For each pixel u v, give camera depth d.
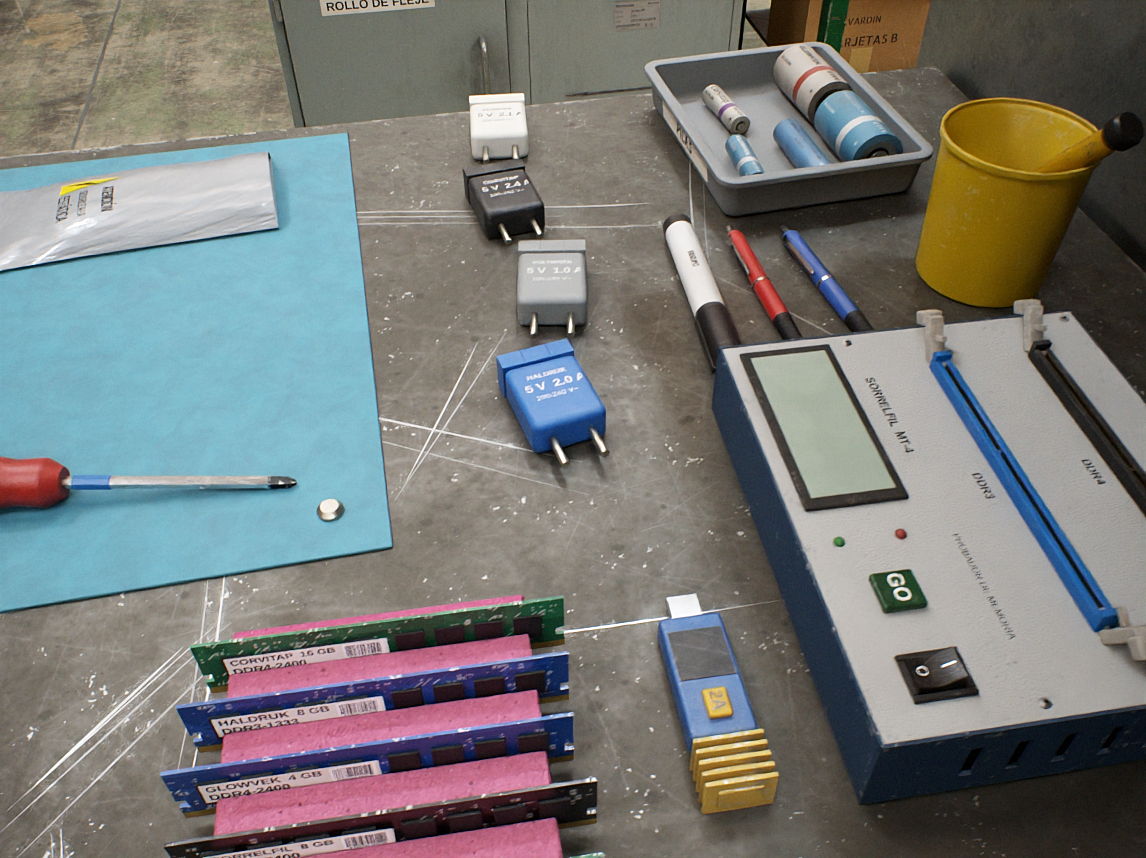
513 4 1.886
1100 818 0.350
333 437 0.484
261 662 0.371
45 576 0.426
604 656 0.398
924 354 0.458
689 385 0.511
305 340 0.536
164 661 0.398
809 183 0.611
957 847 0.344
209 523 0.446
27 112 2.638
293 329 0.543
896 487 0.397
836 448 0.412
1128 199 0.593
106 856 0.343
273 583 0.425
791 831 0.348
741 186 0.595
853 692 0.340
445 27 1.873
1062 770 0.354
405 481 0.466
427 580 0.425
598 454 0.477
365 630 0.370
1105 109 0.601
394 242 0.604
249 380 0.514
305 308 0.556
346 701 0.355
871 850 0.343
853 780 0.350
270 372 0.518
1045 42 0.647
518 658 0.357
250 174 0.622
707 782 0.346
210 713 0.349
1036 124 0.547
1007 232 0.518
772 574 0.426
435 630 0.375
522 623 0.380
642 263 0.587
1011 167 0.567
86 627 0.410
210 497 0.457
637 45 1.986
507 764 0.346
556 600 0.376
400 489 0.462
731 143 0.653
